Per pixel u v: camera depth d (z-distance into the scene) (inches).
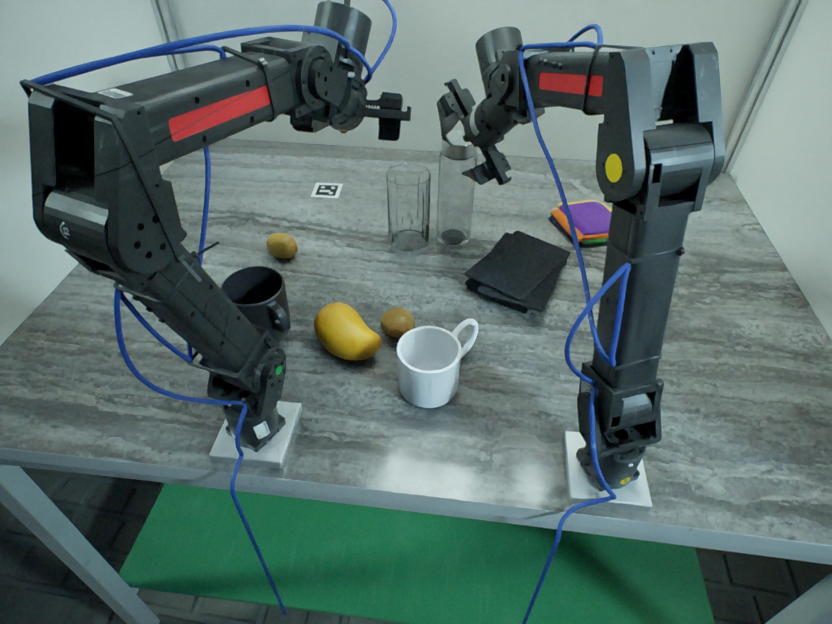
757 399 29.53
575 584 44.82
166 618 51.23
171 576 45.25
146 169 14.83
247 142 51.90
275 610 51.68
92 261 16.82
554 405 29.17
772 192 40.53
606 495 24.75
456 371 28.01
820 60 36.37
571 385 30.19
